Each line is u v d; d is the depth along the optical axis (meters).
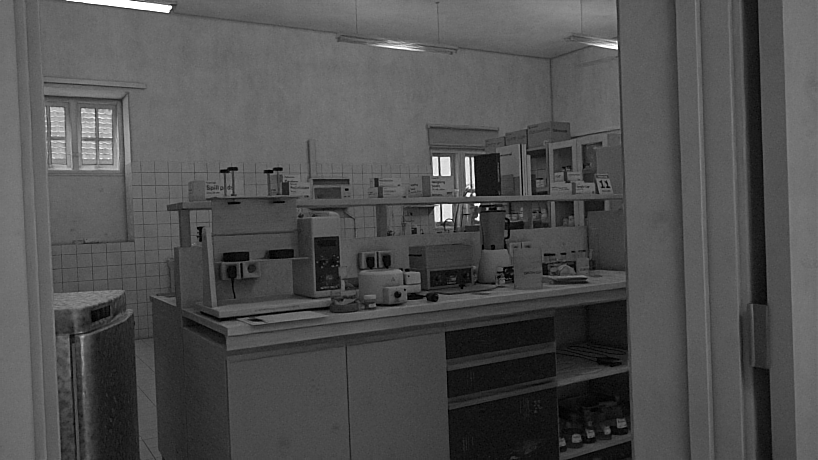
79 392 2.358
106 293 2.900
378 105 9.326
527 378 2.969
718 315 1.018
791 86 0.911
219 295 2.941
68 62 7.345
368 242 3.321
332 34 8.975
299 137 8.721
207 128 8.113
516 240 3.808
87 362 2.371
